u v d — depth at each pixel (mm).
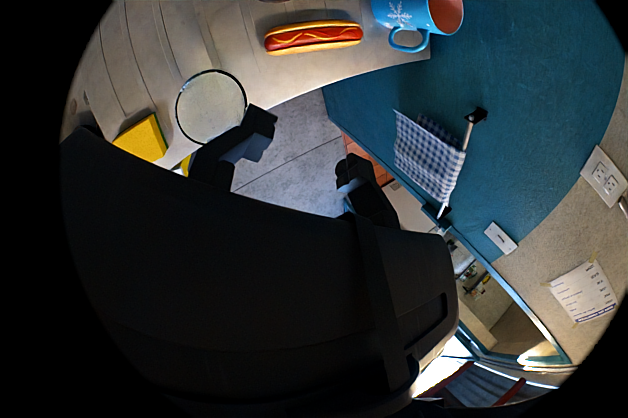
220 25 148
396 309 56
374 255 59
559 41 104
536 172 267
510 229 382
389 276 62
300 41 202
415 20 196
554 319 203
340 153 1619
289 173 1454
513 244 377
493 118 322
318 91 1180
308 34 200
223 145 50
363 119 884
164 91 148
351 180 101
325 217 59
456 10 190
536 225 295
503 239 411
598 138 105
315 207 1861
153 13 64
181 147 209
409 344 51
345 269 52
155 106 148
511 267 403
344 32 220
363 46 279
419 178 573
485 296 2172
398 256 72
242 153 69
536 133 238
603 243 97
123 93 95
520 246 357
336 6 211
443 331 65
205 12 121
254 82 229
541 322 258
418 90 488
